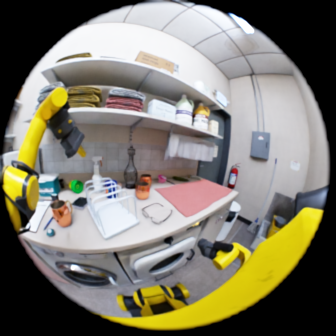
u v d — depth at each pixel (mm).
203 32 410
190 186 890
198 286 452
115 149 750
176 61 800
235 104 1512
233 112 1595
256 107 1138
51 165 455
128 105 485
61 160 510
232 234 1173
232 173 1605
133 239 298
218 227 811
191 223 431
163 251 443
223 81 1343
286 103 546
